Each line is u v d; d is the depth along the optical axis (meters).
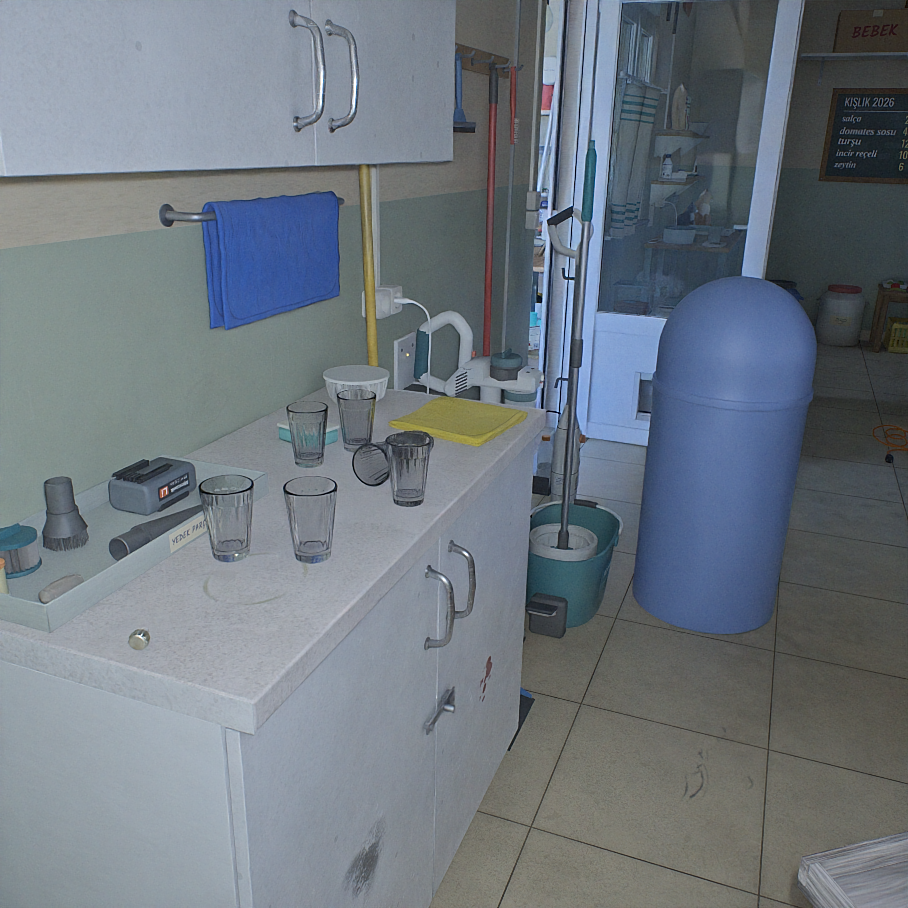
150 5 0.878
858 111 6.353
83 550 1.132
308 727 1.007
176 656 0.912
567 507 2.627
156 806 0.944
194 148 0.973
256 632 0.960
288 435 1.548
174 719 0.888
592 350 4.246
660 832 1.890
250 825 0.912
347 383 1.725
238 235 1.420
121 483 1.230
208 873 0.948
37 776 1.008
